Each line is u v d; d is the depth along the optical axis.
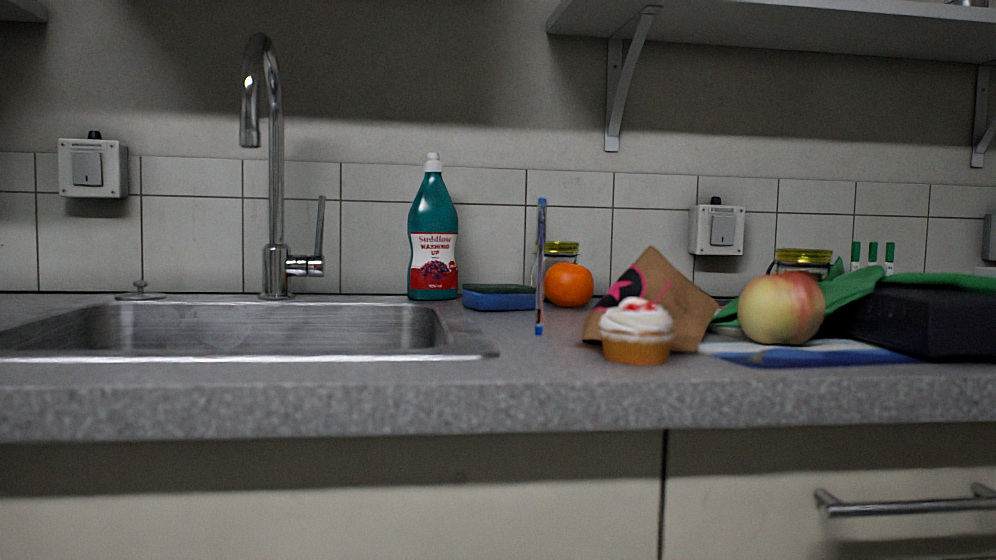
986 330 0.620
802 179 1.226
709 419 0.547
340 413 0.503
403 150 1.119
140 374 0.515
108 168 1.014
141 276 1.071
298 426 0.500
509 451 0.566
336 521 0.550
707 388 0.544
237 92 1.074
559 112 1.151
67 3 1.027
